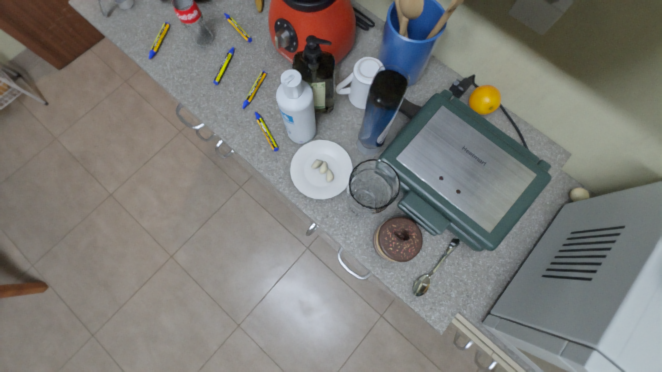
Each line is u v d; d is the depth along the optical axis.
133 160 1.546
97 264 1.414
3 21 1.361
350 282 1.401
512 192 0.525
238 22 0.732
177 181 1.520
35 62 1.690
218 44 0.716
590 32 0.468
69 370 1.301
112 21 0.730
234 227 1.462
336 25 0.597
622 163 0.600
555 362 0.432
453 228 0.566
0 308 1.362
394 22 0.623
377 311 1.370
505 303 0.586
